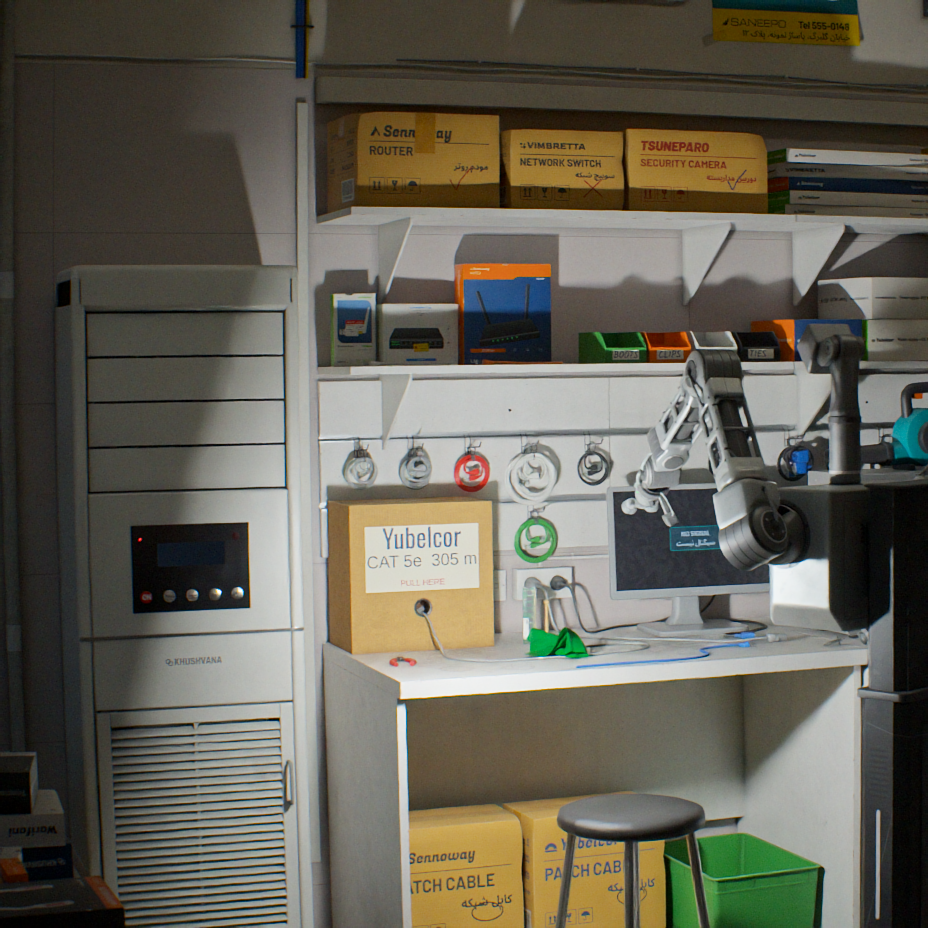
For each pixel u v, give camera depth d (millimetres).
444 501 4740
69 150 4561
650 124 5126
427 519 4685
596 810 4167
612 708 5068
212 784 4404
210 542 4379
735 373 3946
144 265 4324
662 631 4906
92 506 4280
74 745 4418
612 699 5067
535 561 4975
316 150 4792
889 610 3780
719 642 4786
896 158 5172
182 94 4662
